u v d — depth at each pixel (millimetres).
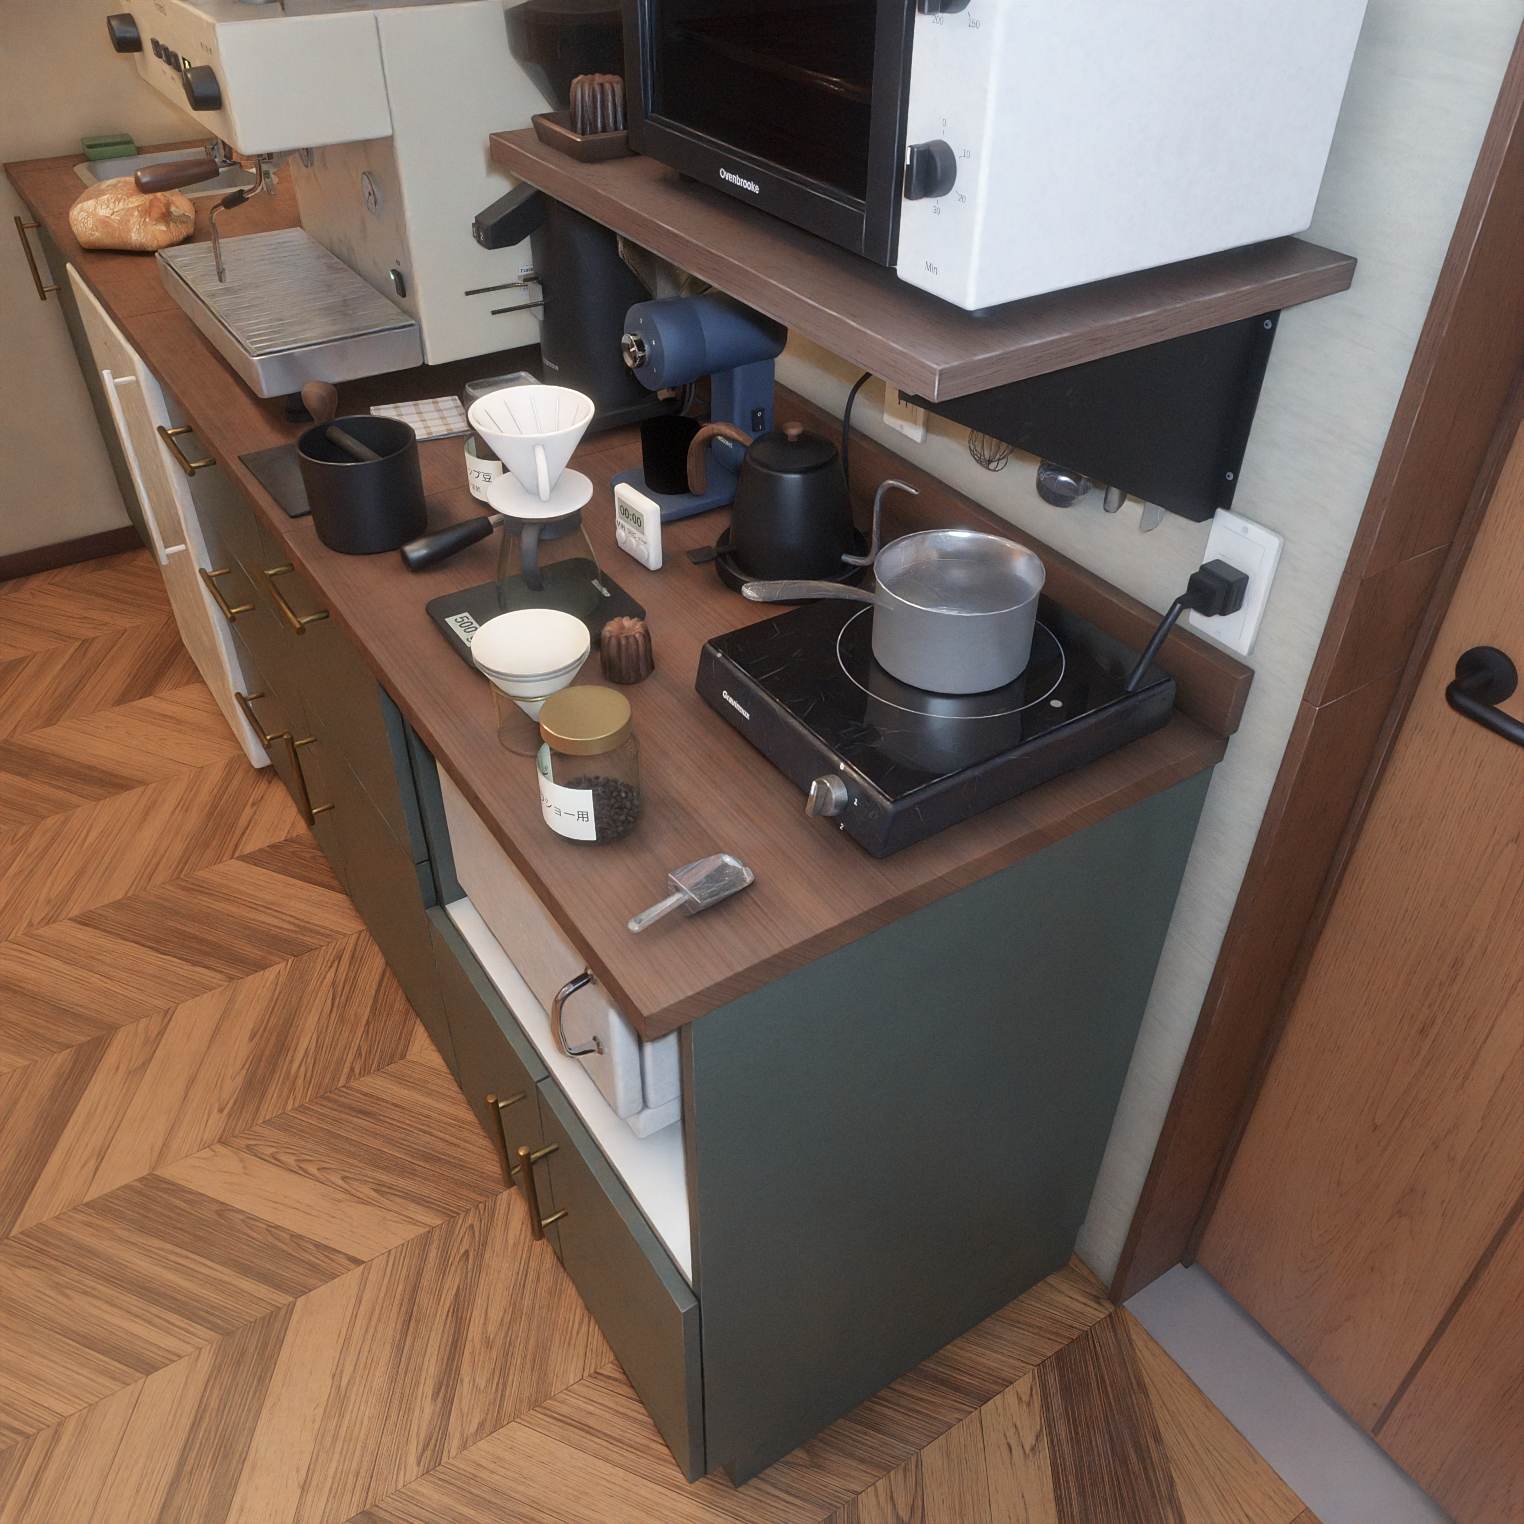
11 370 2909
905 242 847
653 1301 1318
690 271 1012
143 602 3063
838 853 1088
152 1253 1773
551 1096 1428
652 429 1549
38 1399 1618
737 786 1154
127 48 1737
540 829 1106
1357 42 919
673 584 1422
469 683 1271
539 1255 1779
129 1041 2054
